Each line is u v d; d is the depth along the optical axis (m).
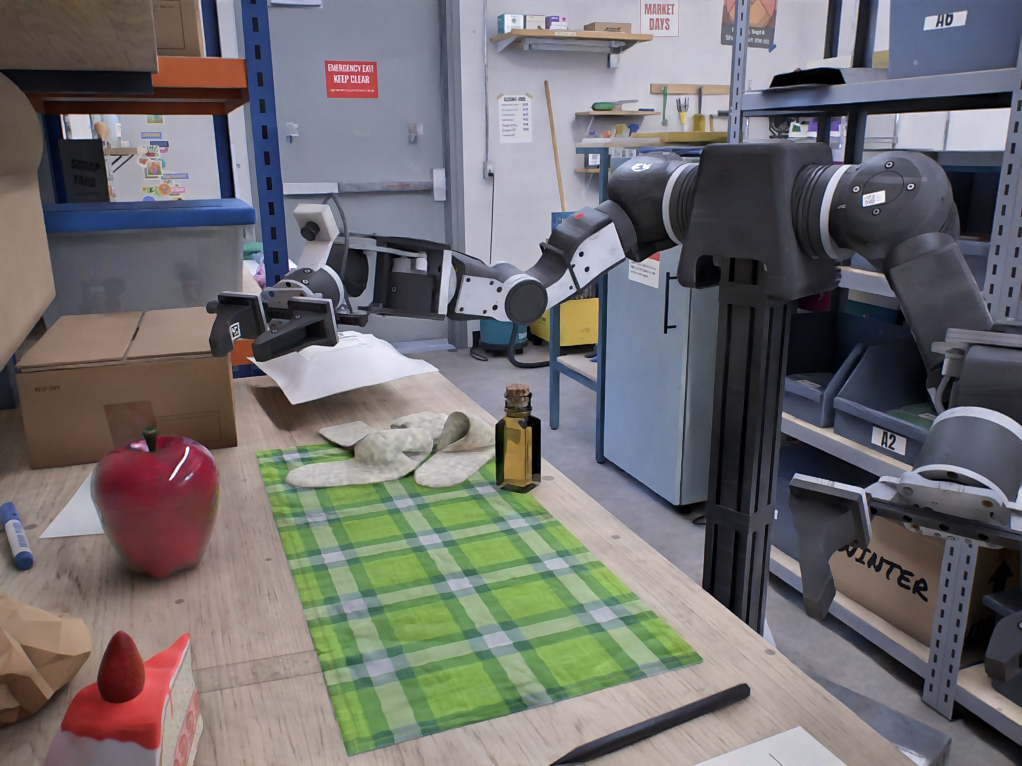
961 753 1.756
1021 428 0.490
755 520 1.021
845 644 2.141
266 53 1.242
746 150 0.887
